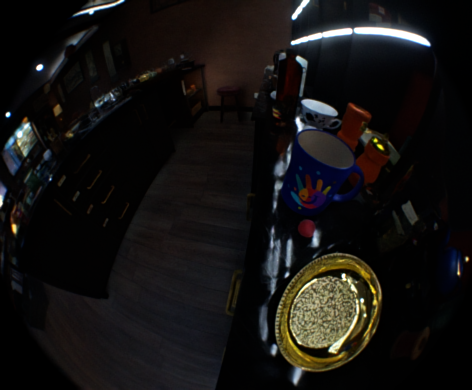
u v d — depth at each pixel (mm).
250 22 1028
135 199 1140
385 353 62
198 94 2045
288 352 102
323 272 166
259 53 1430
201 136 1850
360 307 129
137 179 1131
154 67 1666
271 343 124
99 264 744
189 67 1417
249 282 171
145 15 738
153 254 1013
